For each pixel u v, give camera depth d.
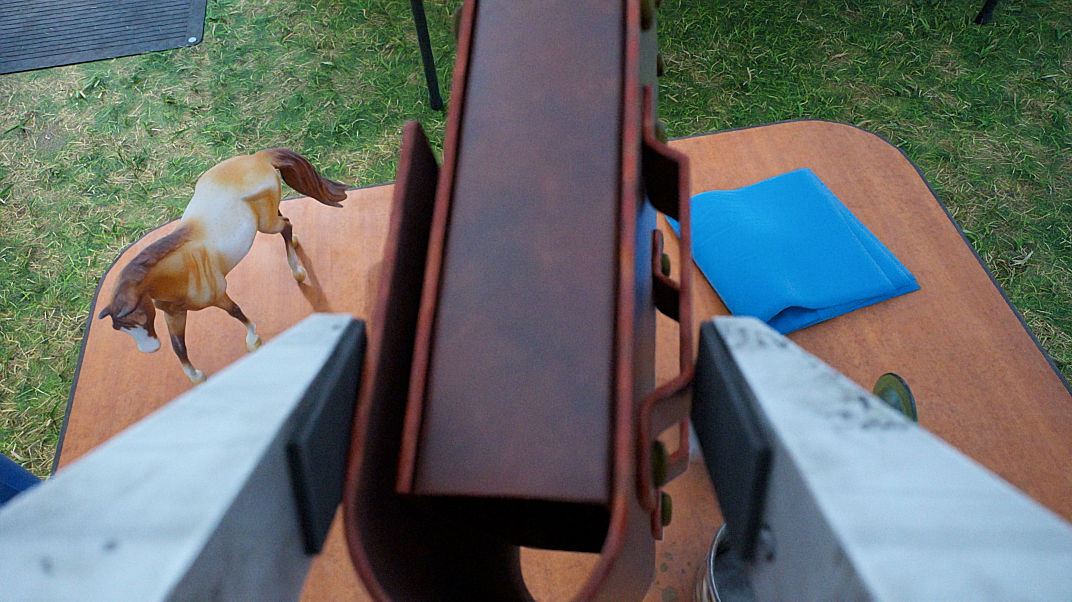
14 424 1.397
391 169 1.743
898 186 0.636
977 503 0.066
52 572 0.058
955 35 1.905
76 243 1.660
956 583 0.057
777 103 1.797
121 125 1.891
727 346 0.099
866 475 0.070
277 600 0.079
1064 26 1.897
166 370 0.569
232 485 0.069
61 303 1.562
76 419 0.549
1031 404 0.512
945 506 0.066
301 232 0.645
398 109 1.868
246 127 1.861
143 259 0.440
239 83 1.966
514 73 0.121
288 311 0.596
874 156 0.658
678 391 0.110
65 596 0.056
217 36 2.097
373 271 0.615
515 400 0.098
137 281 0.429
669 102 1.823
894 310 0.562
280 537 0.080
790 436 0.077
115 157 1.804
